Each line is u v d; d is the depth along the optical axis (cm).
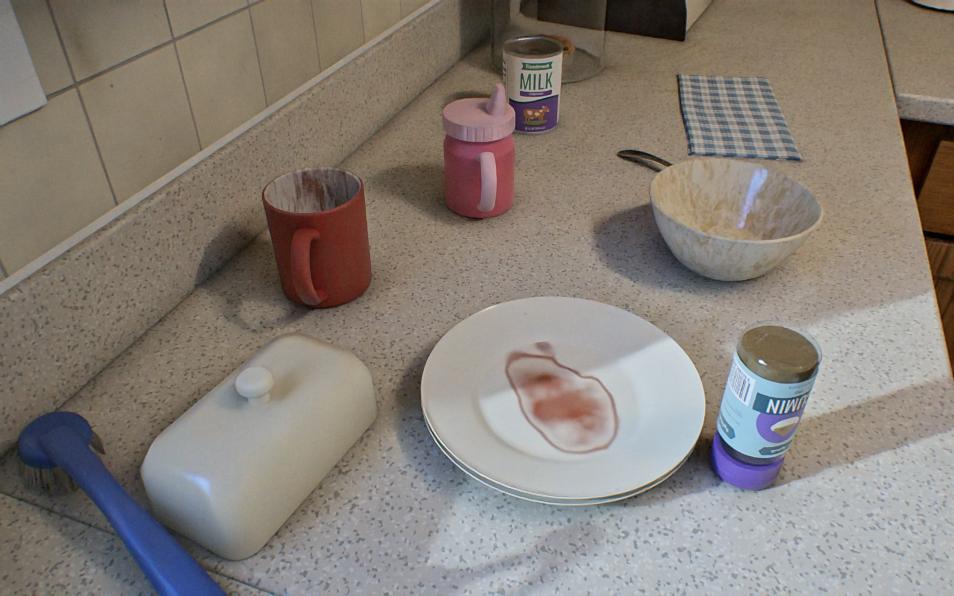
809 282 66.2
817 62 112.2
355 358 50.2
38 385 51.1
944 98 101.0
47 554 43.8
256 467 42.6
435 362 53.9
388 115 93.3
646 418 50.8
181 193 60.6
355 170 83.4
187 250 62.7
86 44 50.5
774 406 42.6
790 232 67.0
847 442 51.0
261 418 45.3
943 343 59.5
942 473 48.8
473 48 117.0
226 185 65.9
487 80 105.8
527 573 42.9
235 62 65.4
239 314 62.3
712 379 56.0
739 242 59.5
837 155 86.7
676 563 43.4
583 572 42.9
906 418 52.8
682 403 51.0
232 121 66.7
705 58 113.5
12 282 48.6
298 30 73.4
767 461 49.4
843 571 43.0
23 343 49.2
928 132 107.1
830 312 62.7
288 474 44.6
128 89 54.7
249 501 42.0
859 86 104.3
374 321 61.6
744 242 59.4
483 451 47.6
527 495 45.0
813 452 50.2
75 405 53.7
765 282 66.2
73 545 44.3
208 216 64.4
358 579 42.5
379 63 88.2
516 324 58.2
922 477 48.5
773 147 87.6
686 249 63.3
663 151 87.5
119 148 55.1
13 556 43.7
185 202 61.3
